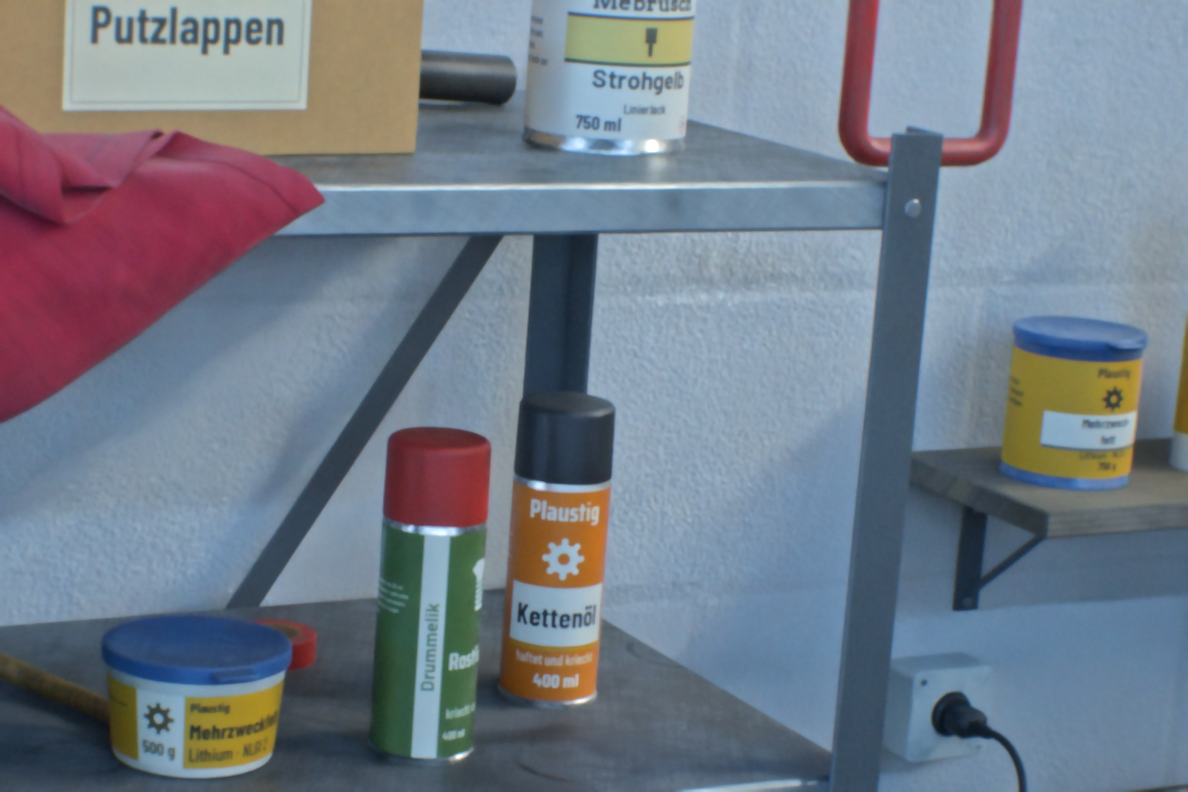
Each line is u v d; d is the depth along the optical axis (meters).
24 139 1.507
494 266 2.206
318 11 1.693
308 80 1.700
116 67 1.636
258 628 1.839
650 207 1.696
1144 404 2.515
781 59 2.274
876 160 2.060
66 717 1.870
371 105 1.726
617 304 2.261
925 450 2.424
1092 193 2.437
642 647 2.100
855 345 2.368
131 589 2.137
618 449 2.292
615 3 1.786
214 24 1.661
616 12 1.787
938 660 2.461
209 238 1.556
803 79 2.287
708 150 1.858
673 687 2.012
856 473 2.398
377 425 2.161
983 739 2.472
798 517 2.383
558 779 1.814
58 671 1.961
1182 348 2.519
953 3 2.332
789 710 2.425
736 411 2.332
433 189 1.632
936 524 2.447
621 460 2.296
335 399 2.174
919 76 2.334
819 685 2.433
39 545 2.097
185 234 1.548
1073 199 2.430
